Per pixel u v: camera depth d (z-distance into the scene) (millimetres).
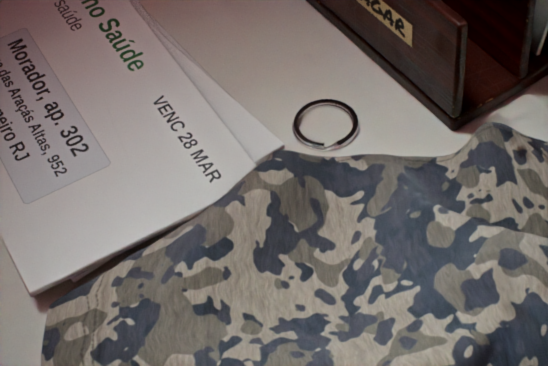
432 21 459
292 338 403
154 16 557
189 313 406
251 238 433
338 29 539
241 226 433
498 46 497
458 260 403
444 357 376
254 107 507
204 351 395
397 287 412
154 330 402
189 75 512
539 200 443
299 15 549
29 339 429
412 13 471
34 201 462
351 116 496
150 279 421
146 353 396
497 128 458
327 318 416
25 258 441
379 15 496
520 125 488
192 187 461
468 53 510
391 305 406
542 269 381
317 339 404
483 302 388
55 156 479
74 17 542
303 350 394
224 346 398
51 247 444
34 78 514
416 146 484
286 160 458
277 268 432
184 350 394
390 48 501
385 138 488
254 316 414
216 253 423
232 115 492
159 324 403
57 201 461
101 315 417
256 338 403
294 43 535
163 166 470
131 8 544
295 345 398
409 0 468
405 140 487
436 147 482
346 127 494
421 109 499
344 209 458
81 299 427
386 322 401
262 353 394
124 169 470
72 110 497
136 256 435
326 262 440
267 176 448
